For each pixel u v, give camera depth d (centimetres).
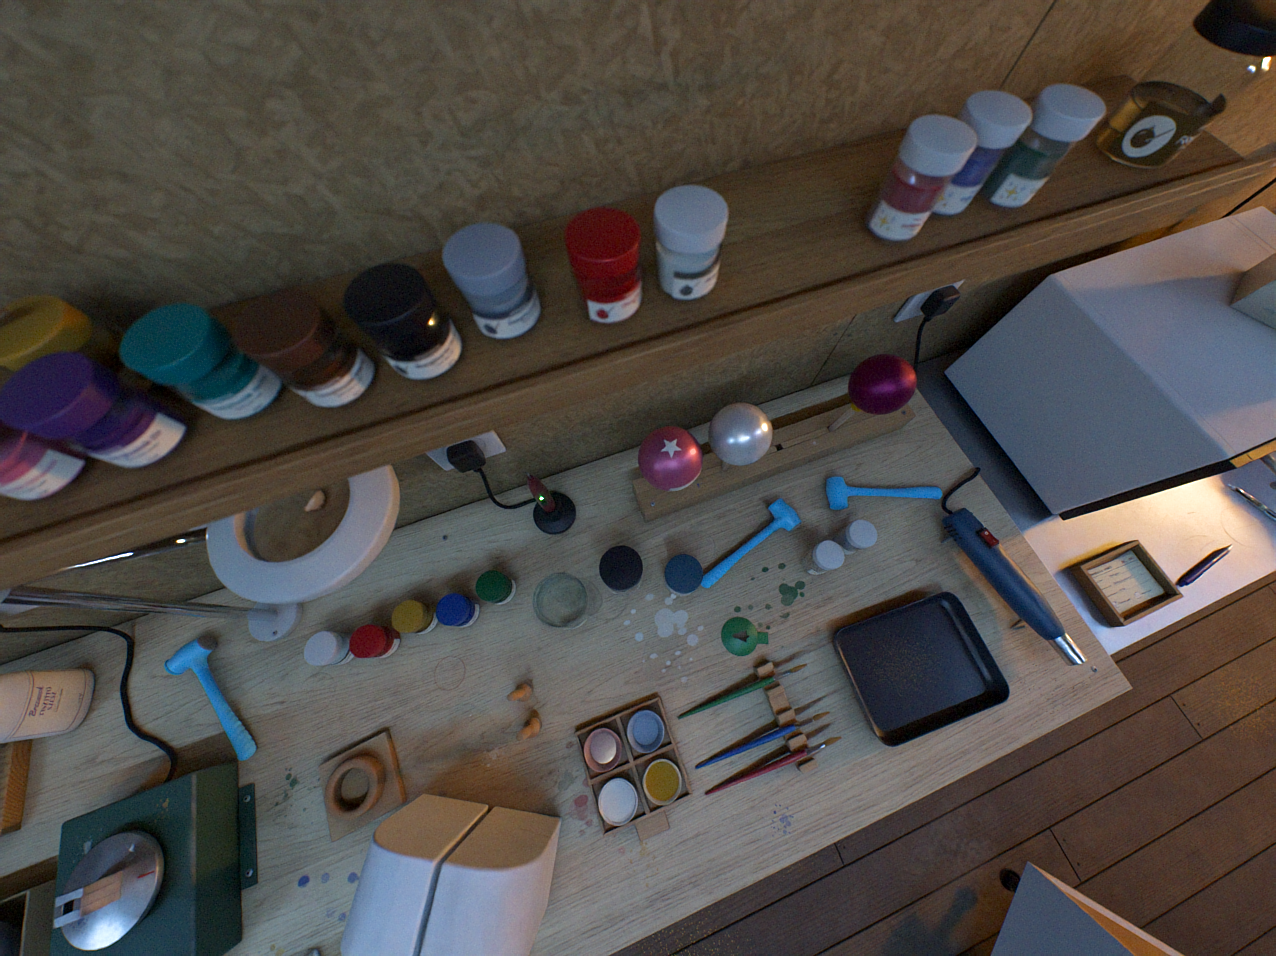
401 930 37.9
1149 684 135.3
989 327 84.4
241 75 20.0
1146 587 68.7
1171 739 129.5
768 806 53.9
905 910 114.7
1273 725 130.6
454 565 65.6
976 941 112.1
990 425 78.1
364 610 63.1
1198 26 27.9
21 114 18.5
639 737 56.0
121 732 57.1
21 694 51.8
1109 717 131.8
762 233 31.1
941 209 30.8
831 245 30.6
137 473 24.1
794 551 66.2
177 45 18.5
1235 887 115.7
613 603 63.4
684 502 65.3
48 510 23.2
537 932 49.3
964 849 119.7
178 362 20.5
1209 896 115.1
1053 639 57.9
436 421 24.2
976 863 118.4
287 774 55.2
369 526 34.4
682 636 61.6
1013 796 124.3
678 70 26.4
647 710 56.3
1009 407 73.7
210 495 22.7
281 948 48.7
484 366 26.7
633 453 72.7
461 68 22.6
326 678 59.6
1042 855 119.0
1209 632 141.1
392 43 20.9
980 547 61.7
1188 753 128.0
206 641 59.8
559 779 55.0
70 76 18.1
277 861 51.8
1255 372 54.9
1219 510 74.6
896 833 121.2
